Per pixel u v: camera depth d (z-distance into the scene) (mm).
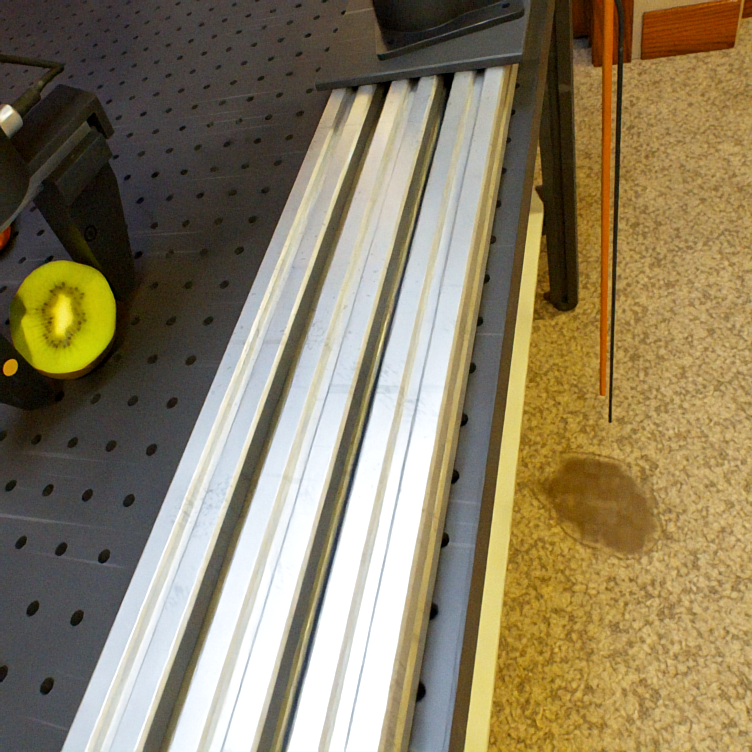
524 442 1067
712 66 1473
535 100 386
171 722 221
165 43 585
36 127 300
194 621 226
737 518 908
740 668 807
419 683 221
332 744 191
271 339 287
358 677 200
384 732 185
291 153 424
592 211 1321
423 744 207
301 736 189
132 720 206
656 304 1149
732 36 1469
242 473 254
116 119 527
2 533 307
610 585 904
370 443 241
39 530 302
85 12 692
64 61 629
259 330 298
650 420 1027
